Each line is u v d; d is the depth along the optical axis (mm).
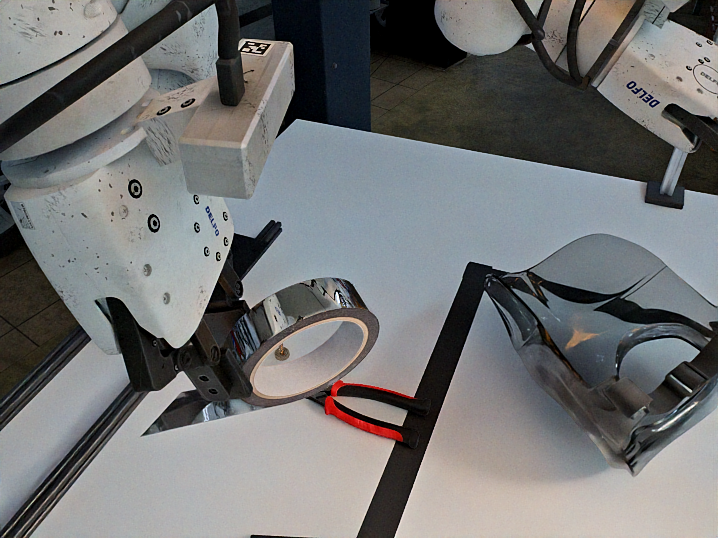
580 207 1050
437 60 3690
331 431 721
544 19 488
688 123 488
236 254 933
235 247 946
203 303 312
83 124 235
